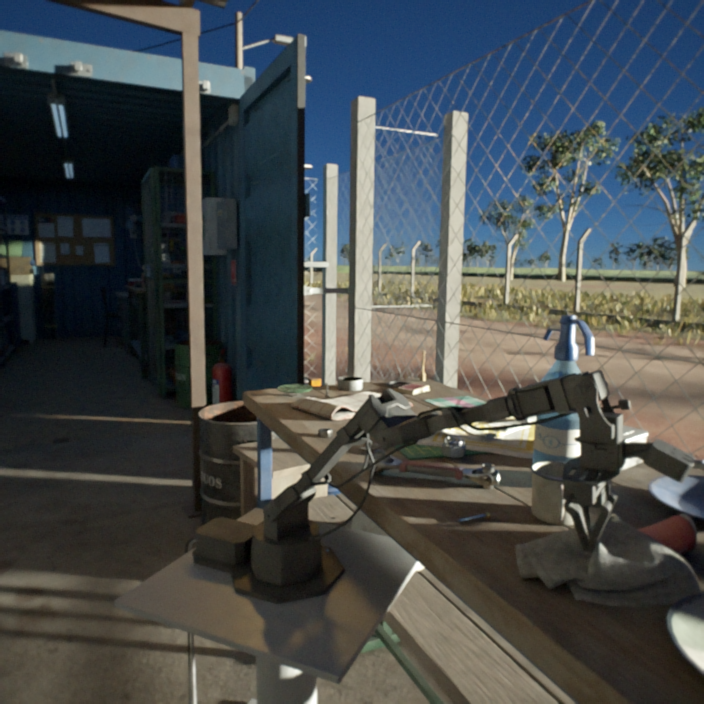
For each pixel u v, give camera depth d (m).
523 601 0.691
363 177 2.814
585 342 0.989
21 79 3.926
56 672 1.613
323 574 1.053
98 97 4.320
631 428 1.216
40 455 3.440
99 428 4.026
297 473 1.988
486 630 1.130
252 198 3.644
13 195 8.475
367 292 2.907
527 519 0.919
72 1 2.197
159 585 1.024
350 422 0.930
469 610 1.195
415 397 1.783
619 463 0.700
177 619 0.927
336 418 1.490
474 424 1.471
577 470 0.714
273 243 3.394
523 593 0.708
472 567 0.768
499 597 0.699
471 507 0.963
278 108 3.089
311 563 1.036
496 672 1.012
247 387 3.981
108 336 9.196
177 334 5.193
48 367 6.366
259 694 1.081
